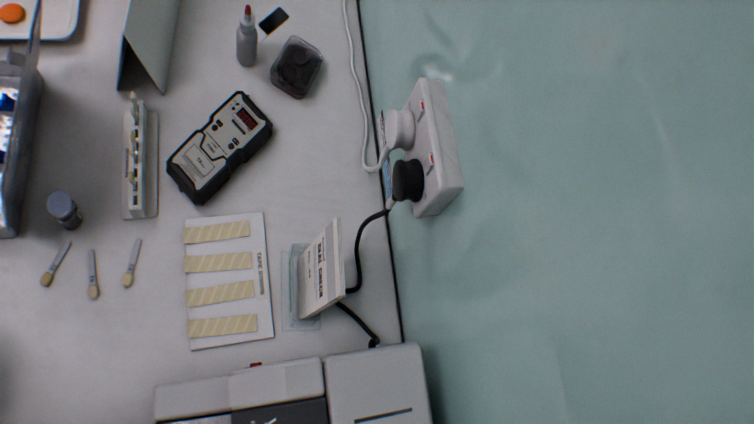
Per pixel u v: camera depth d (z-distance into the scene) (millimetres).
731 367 199
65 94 583
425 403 458
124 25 516
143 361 515
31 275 503
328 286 498
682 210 224
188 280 558
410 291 603
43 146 553
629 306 259
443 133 467
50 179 543
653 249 242
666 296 234
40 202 531
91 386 488
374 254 655
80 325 504
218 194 610
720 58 200
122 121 598
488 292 415
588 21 283
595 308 286
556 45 315
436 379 529
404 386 457
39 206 529
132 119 573
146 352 519
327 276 503
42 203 531
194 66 659
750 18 186
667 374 233
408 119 495
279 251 613
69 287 513
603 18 271
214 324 551
